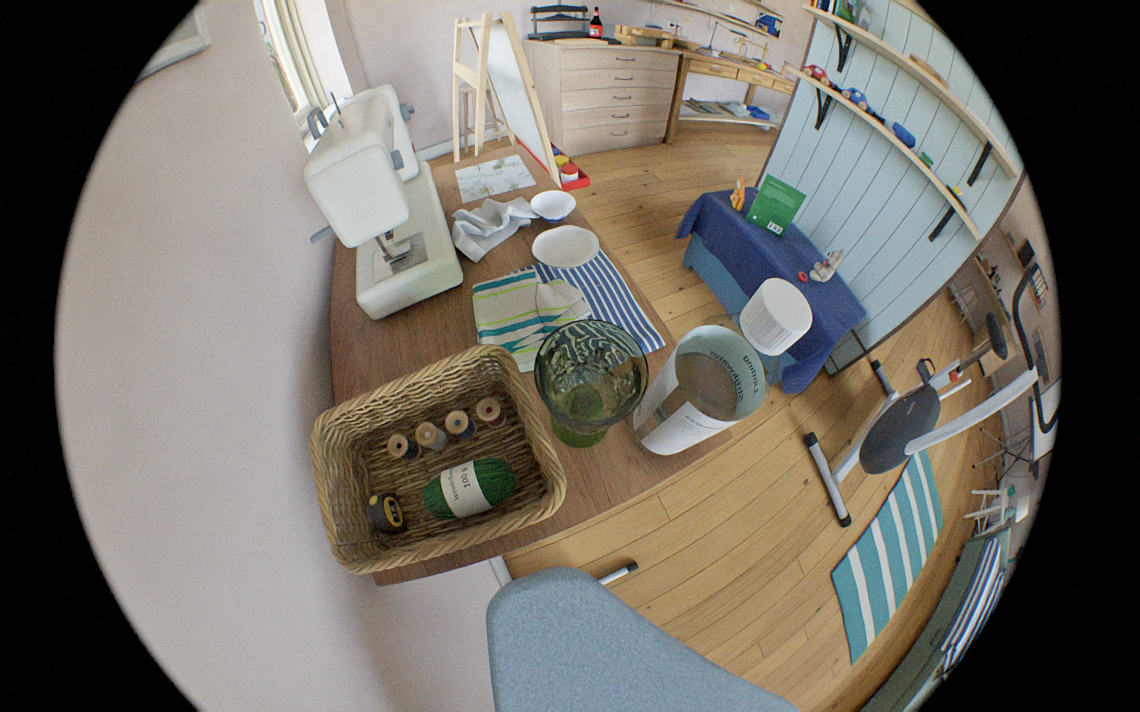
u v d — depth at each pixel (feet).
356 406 0.967
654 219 5.303
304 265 1.429
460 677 1.014
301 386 1.142
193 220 0.489
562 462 1.171
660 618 2.569
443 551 0.744
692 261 4.476
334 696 0.345
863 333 2.908
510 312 1.416
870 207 2.119
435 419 1.234
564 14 4.327
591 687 0.499
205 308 0.584
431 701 0.693
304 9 1.142
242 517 0.510
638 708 0.447
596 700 0.474
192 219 0.482
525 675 0.522
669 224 5.245
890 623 1.509
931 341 4.019
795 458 3.299
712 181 6.051
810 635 2.033
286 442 0.899
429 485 0.978
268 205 1.058
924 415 1.793
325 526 0.748
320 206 0.825
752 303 0.483
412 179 1.713
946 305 4.644
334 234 1.980
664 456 1.166
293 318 1.215
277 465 0.792
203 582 0.230
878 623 1.635
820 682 1.460
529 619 0.607
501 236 1.728
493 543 1.031
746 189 3.615
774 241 3.116
